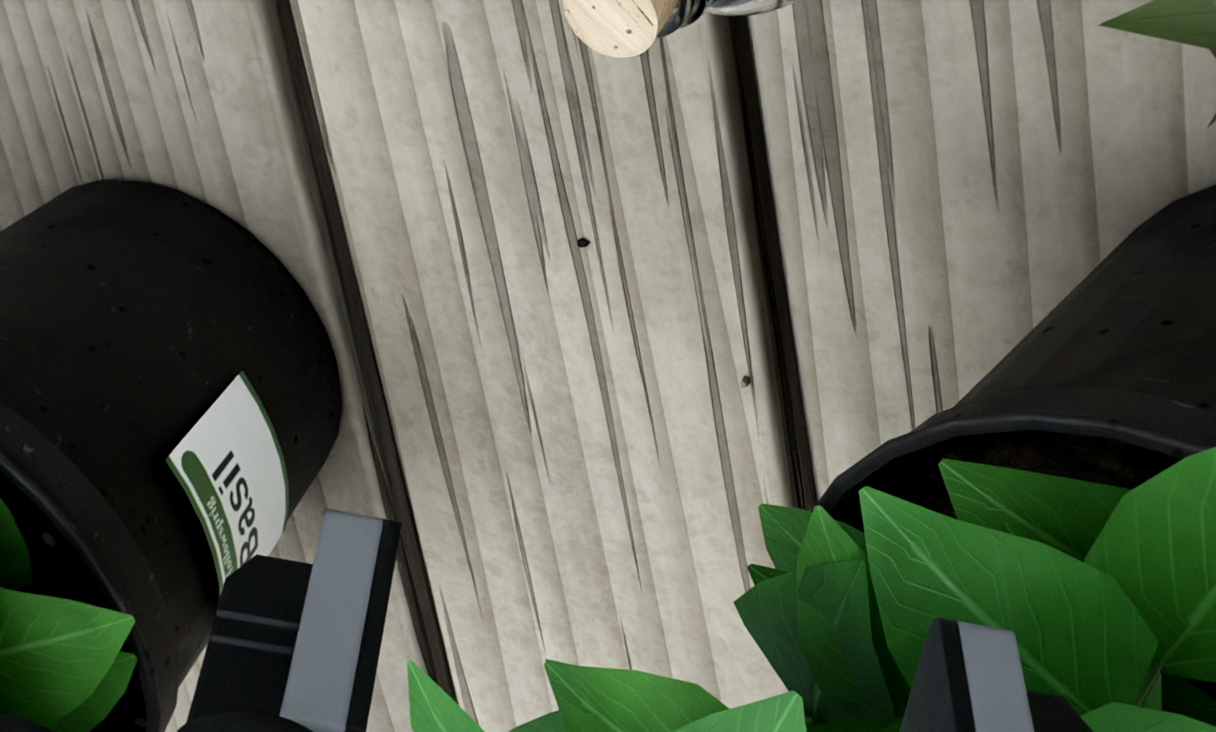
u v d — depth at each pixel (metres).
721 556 0.655
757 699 0.676
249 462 0.639
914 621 0.406
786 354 0.626
